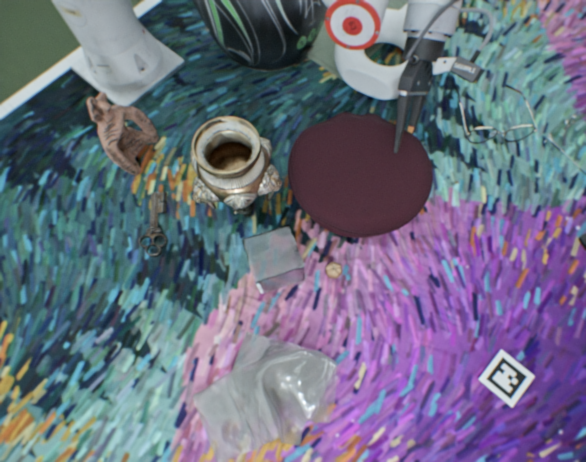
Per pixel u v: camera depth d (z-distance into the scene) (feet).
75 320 2.145
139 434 1.976
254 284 2.210
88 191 2.377
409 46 1.983
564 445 1.970
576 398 2.037
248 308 2.169
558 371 2.077
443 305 2.180
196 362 2.082
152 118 2.534
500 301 2.188
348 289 2.204
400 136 2.153
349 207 2.133
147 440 1.968
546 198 2.379
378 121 2.313
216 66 2.661
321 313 2.163
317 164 2.216
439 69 1.998
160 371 2.068
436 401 2.030
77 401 2.021
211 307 2.170
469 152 2.471
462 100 2.589
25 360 2.080
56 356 2.087
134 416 2.001
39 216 2.327
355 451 1.958
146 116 2.296
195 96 2.587
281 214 2.337
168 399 2.026
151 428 1.985
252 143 1.927
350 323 2.148
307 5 2.168
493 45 2.729
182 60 2.622
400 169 2.206
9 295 2.184
